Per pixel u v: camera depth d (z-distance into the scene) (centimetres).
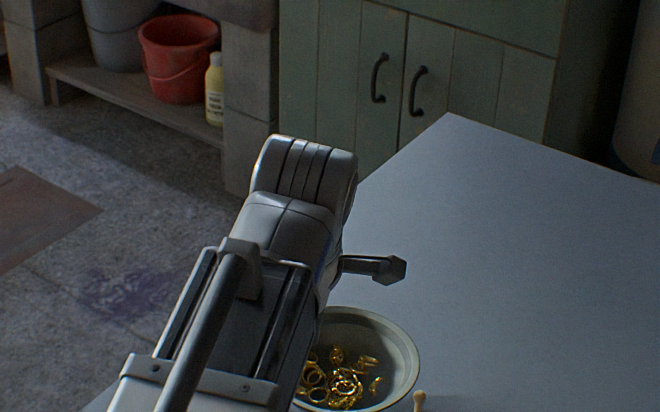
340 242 74.1
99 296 220.4
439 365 105.9
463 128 148.7
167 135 280.1
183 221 245.6
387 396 97.6
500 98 190.5
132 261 231.5
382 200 131.9
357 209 130.0
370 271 78.8
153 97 270.8
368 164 219.7
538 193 134.6
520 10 178.8
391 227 126.8
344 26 205.5
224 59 234.7
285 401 56.6
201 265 58.0
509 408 100.8
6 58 308.7
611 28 201.4
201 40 274.0
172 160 269.1
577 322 112.3
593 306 114.8
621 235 126.9
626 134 201.1
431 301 114.8
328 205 64.9
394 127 210.2
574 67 189.1
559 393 102.7
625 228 128.3
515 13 179.7
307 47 214.4
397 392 94.4
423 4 191.1
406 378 96.3
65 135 278.5
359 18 202.2
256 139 241.0
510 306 114.5
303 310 57.3
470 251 123.1
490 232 126.6
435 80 197.9
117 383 101.9
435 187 135.0
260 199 63.1
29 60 284.7
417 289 116.6
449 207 131.0
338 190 64.7
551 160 141.9
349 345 103.8
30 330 209.9
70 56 290.8
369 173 220.8
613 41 206.0
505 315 113.1
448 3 187.5
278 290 56.5
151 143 276.2
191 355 48.6
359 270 78.9
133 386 50.7
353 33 205.0
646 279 119.3
